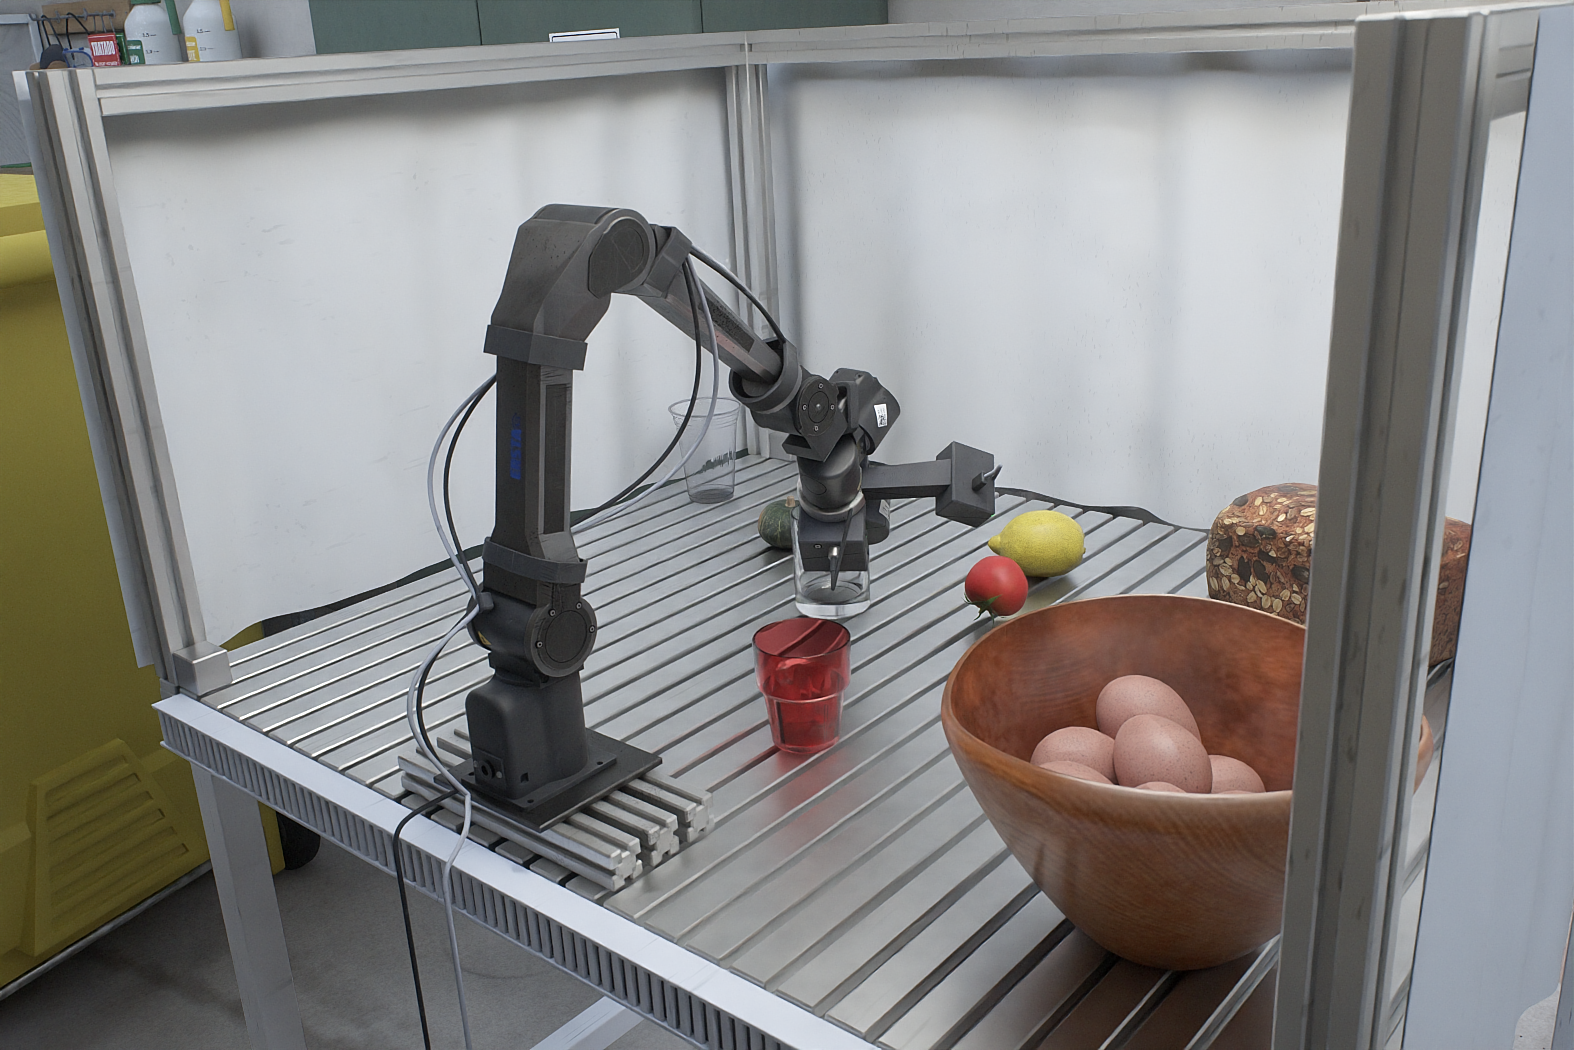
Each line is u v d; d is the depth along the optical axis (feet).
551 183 5.550
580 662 3.476
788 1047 2.804
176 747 4.396
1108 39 4.914
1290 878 2.074
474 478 5.539
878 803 3.669
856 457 4.181
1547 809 2.382
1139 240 5.302
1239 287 5.071
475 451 5.514
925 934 3.097
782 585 5.059
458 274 5.300
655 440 6.229
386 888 8.696
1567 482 2.158
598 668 4.473
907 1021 2.831
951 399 5.966
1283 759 3.168
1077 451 5.675
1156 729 2.979
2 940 7.084
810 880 3.312
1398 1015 2.837
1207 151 4.969
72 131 3.949
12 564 6.916
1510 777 2.316
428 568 9.044
